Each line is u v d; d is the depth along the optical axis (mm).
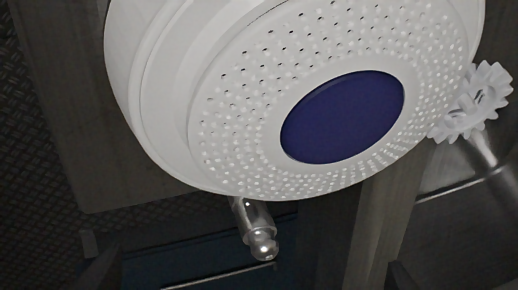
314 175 177
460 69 174
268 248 196
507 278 562
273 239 199
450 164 608
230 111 153
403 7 152
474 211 619
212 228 1745
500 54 234
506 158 640
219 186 173
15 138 1406
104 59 178
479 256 581
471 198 630
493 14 218
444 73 170
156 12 148
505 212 616
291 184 177
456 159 606
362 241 386
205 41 152
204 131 156
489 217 613
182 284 1509
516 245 588
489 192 634
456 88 179
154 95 160
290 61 148
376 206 364
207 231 1737
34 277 1766
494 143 613
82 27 169
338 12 145
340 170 179
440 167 605
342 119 161
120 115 192
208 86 148
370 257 406
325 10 144
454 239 596
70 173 202
